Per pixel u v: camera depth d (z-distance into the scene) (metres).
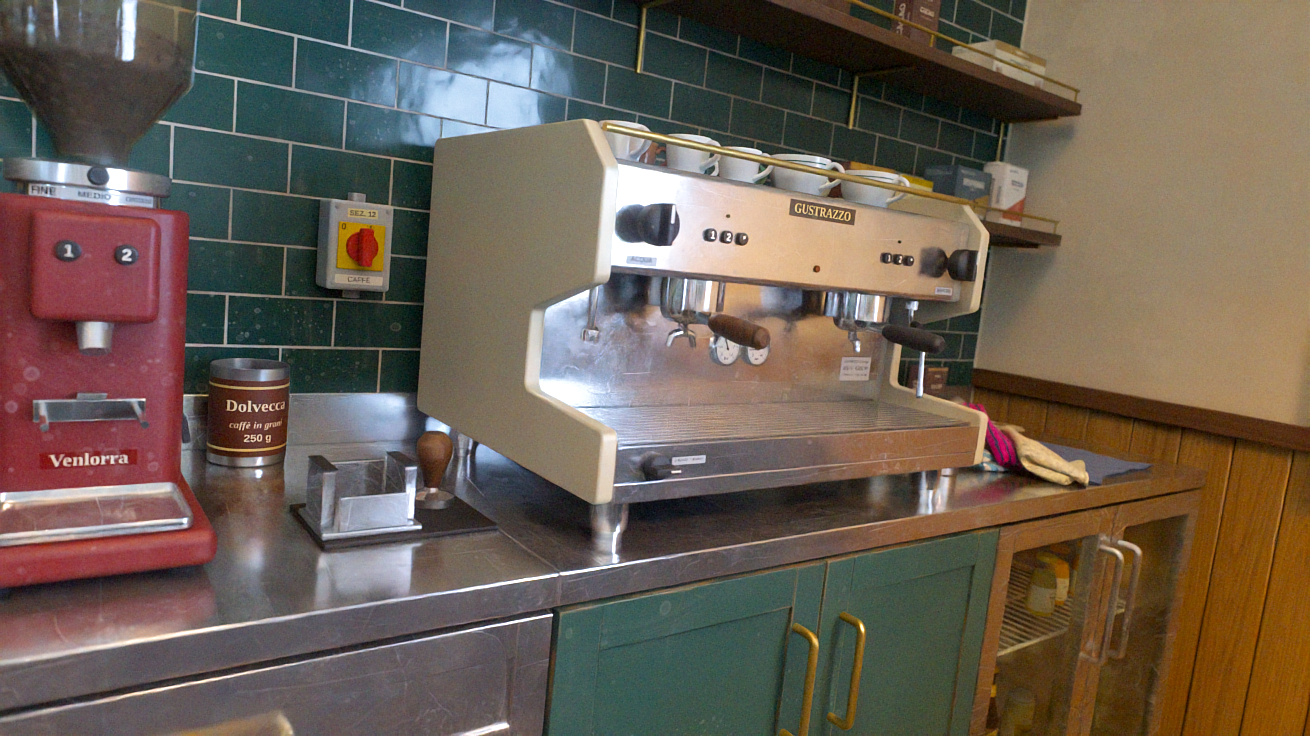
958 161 2.166
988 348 2.345
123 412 0.842
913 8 1.782
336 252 1.236
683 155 1.101
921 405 1.442
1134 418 2.041
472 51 1.373
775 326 1.329
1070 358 2.161
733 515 1.163
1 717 0.623
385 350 1.365
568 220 0.983
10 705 0.621
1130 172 2.048
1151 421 2.006
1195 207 1.934
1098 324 2.106
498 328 1.125
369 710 0.795
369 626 0.776
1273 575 1.807
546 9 1.438
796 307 1.350
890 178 1.336
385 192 1.326
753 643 1.096
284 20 1.205
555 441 1.002
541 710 0.907
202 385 1.216
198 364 1.209
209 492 1.035
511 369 1.094
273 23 1.198
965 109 2.150
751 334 1.006
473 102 1.387
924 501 1.346
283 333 1.270
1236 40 1.872
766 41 1.711
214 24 1.156
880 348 1.489
